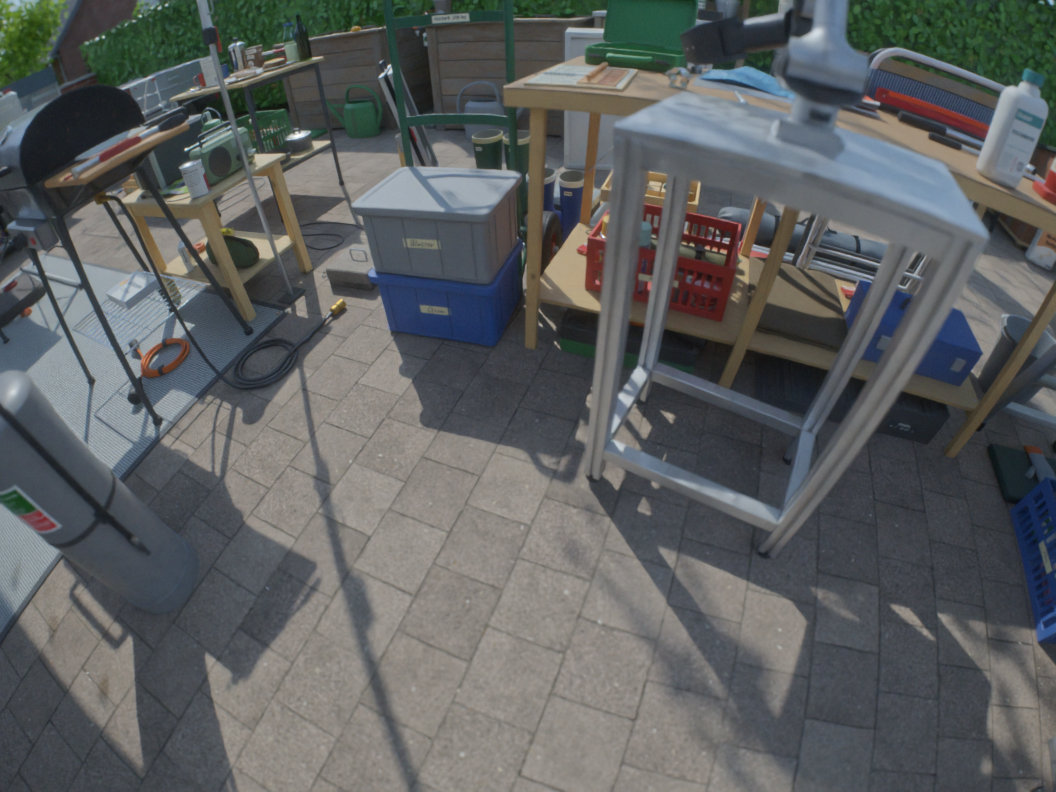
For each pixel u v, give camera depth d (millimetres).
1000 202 647
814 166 475
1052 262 1946
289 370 1404
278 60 1837
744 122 601
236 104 4581
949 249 419
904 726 656
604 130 2397
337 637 851
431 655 835
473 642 855
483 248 1206
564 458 1167
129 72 4616
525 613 897
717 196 2311
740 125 585
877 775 602
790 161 480
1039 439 1123
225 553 970
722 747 692
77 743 599
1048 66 1774
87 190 881
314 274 1817
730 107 670
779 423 1064
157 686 730
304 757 679
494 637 862
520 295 1647
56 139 741
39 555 899
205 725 693
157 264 1604
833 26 450
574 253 1514
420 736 724
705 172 538
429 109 3714
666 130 542
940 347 1020
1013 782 505
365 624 874
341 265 1700
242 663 794
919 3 1987
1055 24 1574
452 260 1258
